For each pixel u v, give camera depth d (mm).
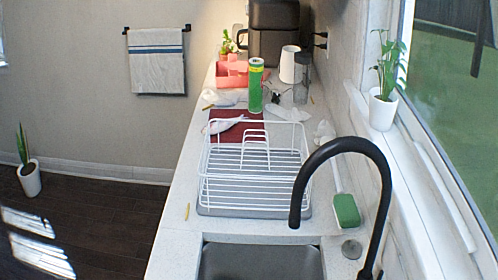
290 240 912
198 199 1008
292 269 953
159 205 2429
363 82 1031
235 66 1793
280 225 935
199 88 2324
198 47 2216
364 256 831
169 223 931
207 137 1114
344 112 1221
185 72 2285
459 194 537
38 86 2365
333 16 1401
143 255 2041
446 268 477
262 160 1179
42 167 2656
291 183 1080
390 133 842
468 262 466
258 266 953
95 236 2124
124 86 2340
